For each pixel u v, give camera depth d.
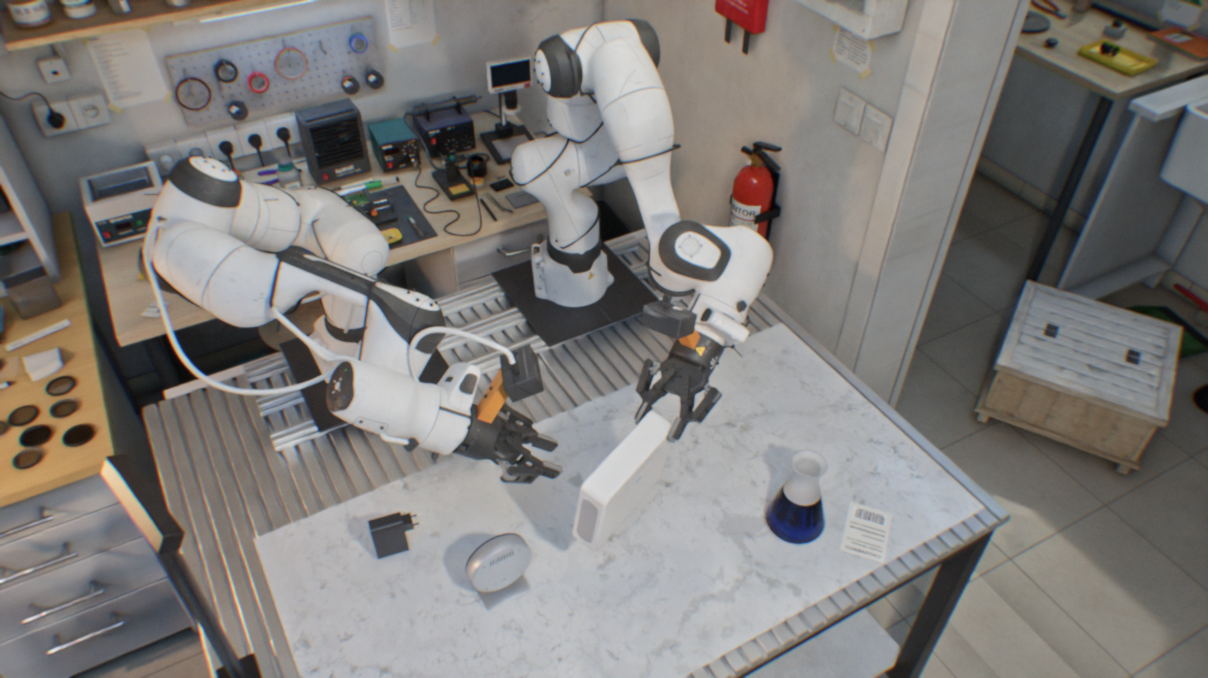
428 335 1.218
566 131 1.702
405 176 2.655
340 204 1.634
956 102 1.914
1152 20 3.155
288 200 1.523
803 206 2.371
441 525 1.615
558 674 1.404
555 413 1.819
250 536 1.600
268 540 1.592
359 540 1.592
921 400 3.003
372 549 1.578
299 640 1.449
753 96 2.409
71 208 2.565
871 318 2.282
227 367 2.934
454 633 1.457
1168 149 2.986
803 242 2.423
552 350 1.962
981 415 2.913
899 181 2.013
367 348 1.228
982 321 3.300
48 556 1.966
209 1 2.238
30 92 2.336
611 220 3.339
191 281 1.233
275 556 1.568
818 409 1.824
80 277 2.302
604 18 3.010
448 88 2.907
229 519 1.642
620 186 3.321
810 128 2.241
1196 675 2.282
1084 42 3.023
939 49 1.794
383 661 1.421
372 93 2.792
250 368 1.883
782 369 1.911
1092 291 3.273
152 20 2.171
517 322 2.017
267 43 2.527
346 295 1.228
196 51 2.460
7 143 2.250
